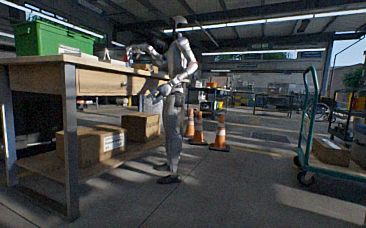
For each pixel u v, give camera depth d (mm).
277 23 8637
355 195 1383
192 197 1246
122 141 1452
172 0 6784
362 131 1476
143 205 1133
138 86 1381
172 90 1397
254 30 9502
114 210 1073
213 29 9674
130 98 7411
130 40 10788
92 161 1224
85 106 6395
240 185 1443
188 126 2924
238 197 1274
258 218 1069
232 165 1836
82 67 947
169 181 1411
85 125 3331
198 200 1215
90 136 1210
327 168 1379
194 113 6016
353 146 1601
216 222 1018
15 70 1092
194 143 2467
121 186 1337
